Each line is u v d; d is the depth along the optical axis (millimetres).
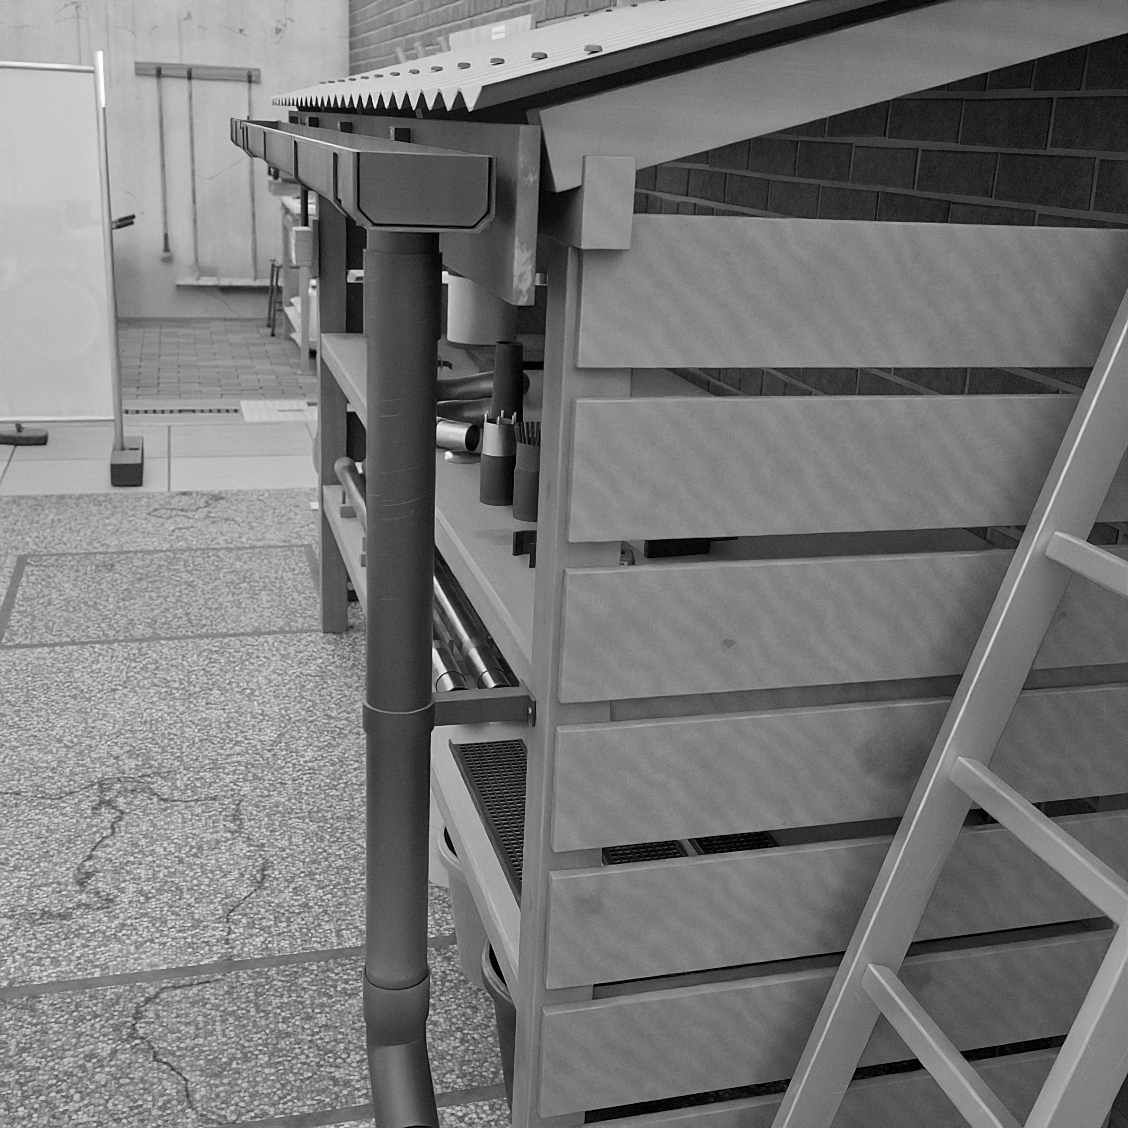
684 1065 1538
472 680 2346
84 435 5676
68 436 5645
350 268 3437
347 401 3818
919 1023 1339
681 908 1466
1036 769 1542
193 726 3070
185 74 8467
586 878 1420
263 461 5402
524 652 1463
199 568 4118
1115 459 1314
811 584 1381
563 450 1277
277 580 4047
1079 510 1321
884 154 2230
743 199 2789
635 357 1250
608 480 1282
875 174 2262
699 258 1237
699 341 1263
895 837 1412
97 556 4179
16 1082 1935
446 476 2099
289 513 4724
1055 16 1240
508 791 1957
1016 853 1574
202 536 4424
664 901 1457
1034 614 1346
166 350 7720
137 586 3938
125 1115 1882
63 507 4661
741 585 1359
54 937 2273
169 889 2429
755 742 1424
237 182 8772
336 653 3525
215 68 8503
